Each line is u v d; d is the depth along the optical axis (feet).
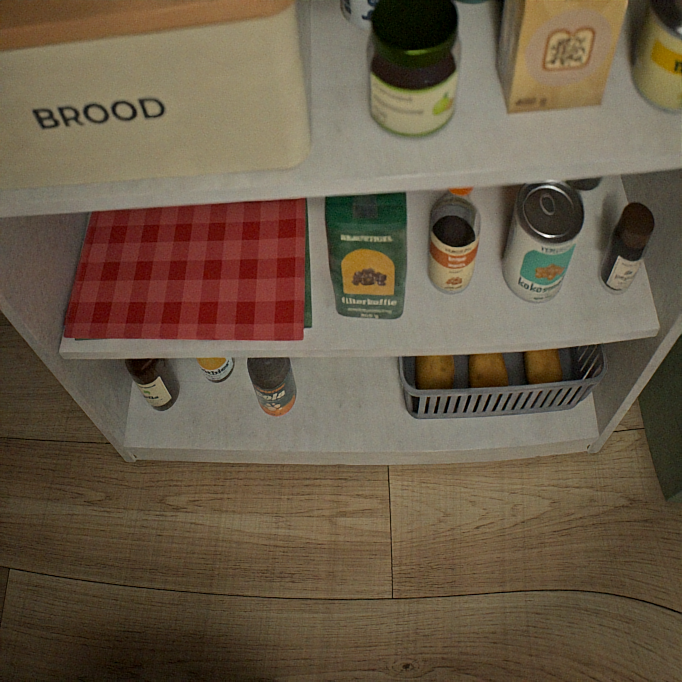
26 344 4.050
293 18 1.464
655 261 2.201
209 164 1.786
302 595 2.931
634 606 2.579
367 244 2.094
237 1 1.374
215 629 2.919
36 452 3.629
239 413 3.279
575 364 2.965
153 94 1.615
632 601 2.587
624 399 2.496
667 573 2.621
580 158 1.598
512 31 1.615
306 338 2.461
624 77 1.703
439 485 3.073
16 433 3.720
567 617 2.595
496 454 3.002
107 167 1.838
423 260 2.537
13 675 2.937
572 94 1.651
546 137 1.658
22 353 4.019
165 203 1.872
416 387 3.066
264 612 2.921
